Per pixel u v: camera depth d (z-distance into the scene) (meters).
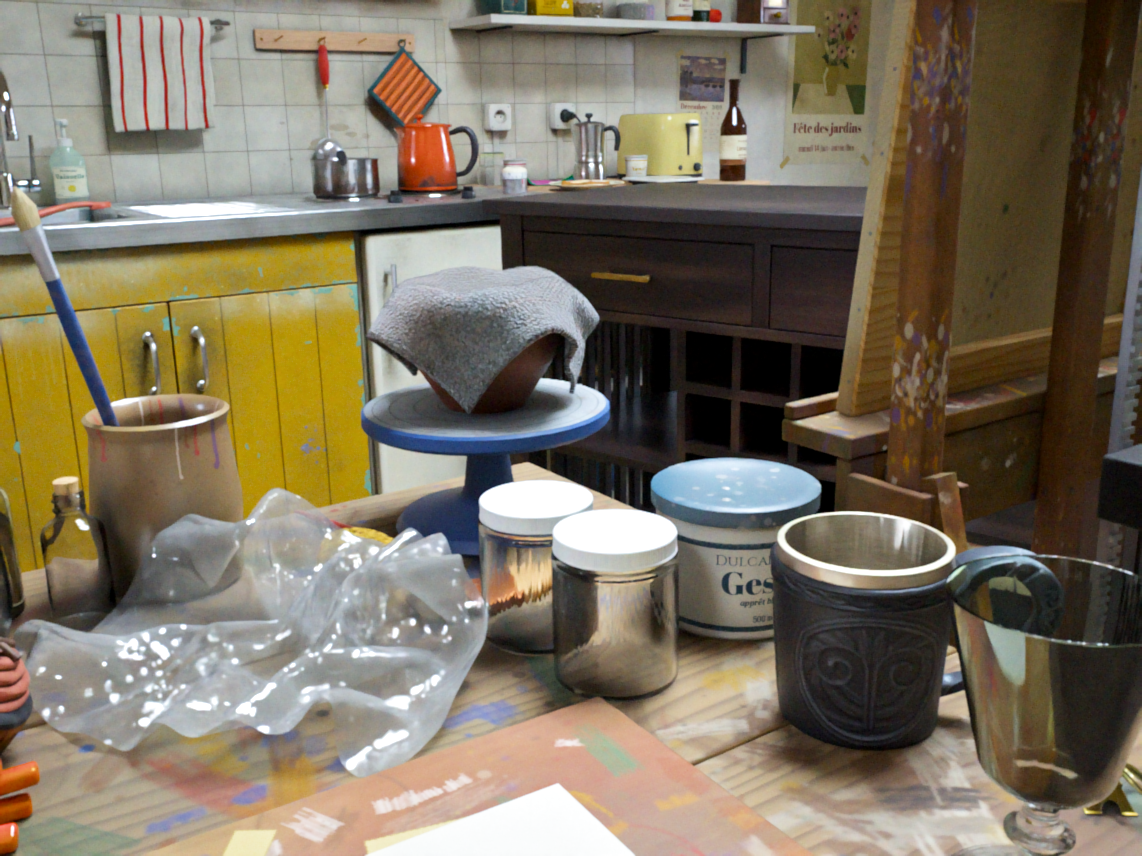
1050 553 1.067
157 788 0.570
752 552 0.693
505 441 0.809
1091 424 1.053
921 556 0.623
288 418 2.386
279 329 2.334
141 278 2.158
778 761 0.581
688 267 2.054
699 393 2.126
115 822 0.544
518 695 0.652
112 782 0.577
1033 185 1.037
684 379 2.141
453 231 2.512
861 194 2.223
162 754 0.601
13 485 2.106
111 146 2.609
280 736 0.615
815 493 0.711
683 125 3.074
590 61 3.300
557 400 0.908
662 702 0.641
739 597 0.701
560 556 0.634
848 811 0.539
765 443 2.154
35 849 0.526
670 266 2.079
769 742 0.599
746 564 0.695
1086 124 0.970
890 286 0.938
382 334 0.825
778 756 0.586
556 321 0.812
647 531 0.646
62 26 2.504
